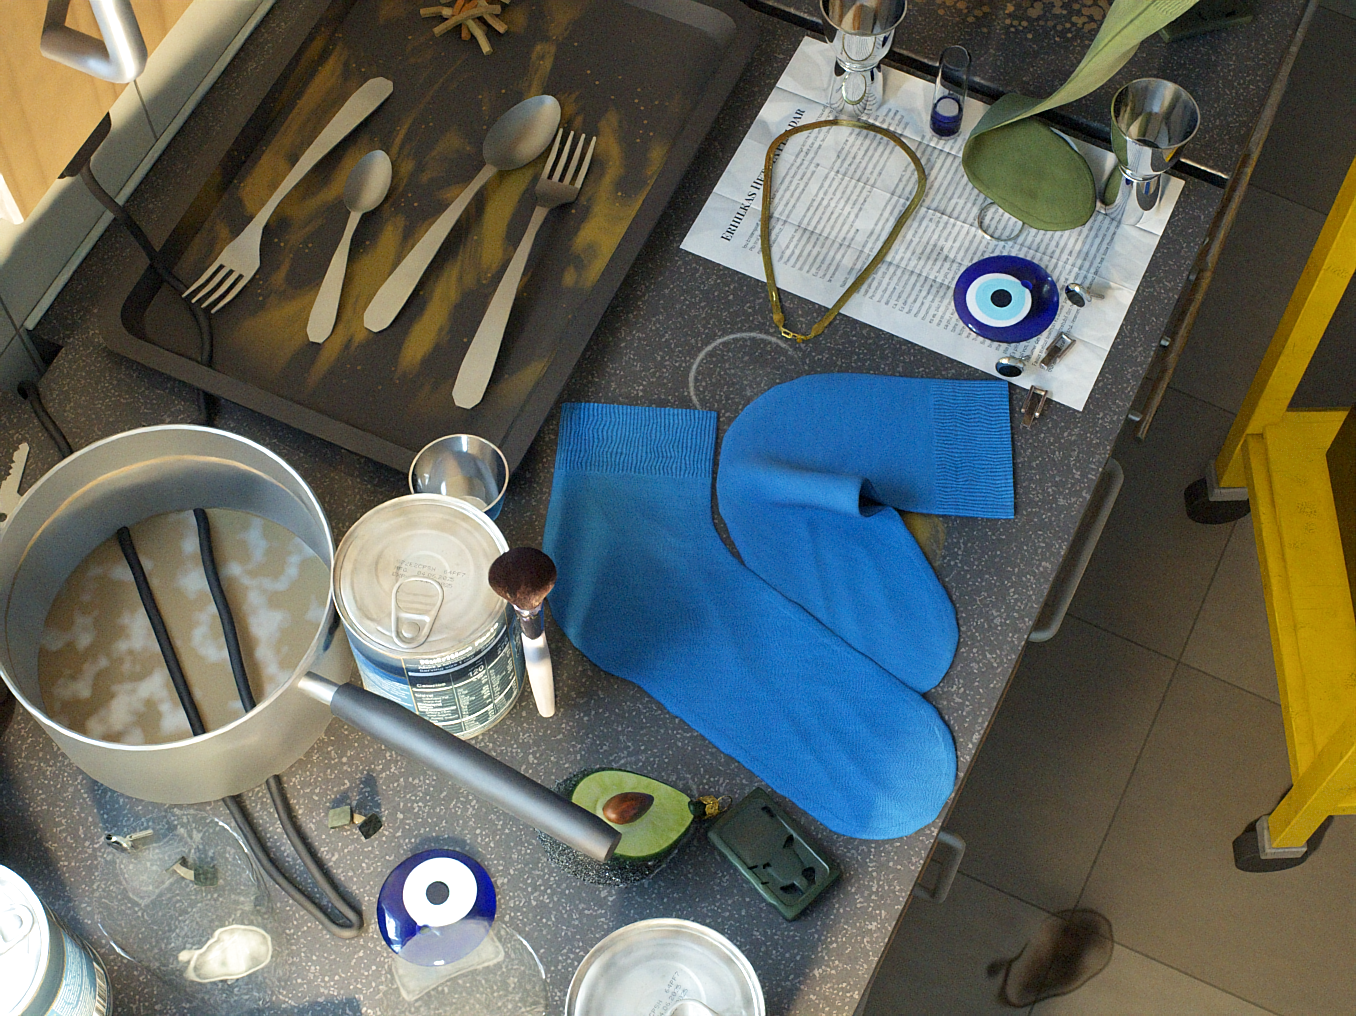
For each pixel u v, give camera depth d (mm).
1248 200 2318
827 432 1146
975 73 1262
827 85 1245
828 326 1181
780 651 1088
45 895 1036
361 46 1273
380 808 1055
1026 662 2069
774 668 1084
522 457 1123
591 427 1151
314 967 1018
